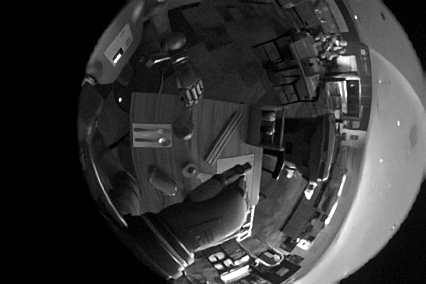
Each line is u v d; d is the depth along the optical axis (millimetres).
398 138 958
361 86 3872
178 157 445
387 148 1576
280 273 1439
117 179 89
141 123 314
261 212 2131
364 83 3624
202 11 908
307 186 1876
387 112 1741
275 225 2791
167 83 887
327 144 953
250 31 1547
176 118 434
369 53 2371
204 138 538
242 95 1576
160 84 667
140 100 300
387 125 1747
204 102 525
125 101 445
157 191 347
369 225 766
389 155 1345
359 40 2350
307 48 1487
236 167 145
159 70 633
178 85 295
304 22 3191
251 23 1536
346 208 4088
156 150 368
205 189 93
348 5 1128
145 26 447
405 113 645
